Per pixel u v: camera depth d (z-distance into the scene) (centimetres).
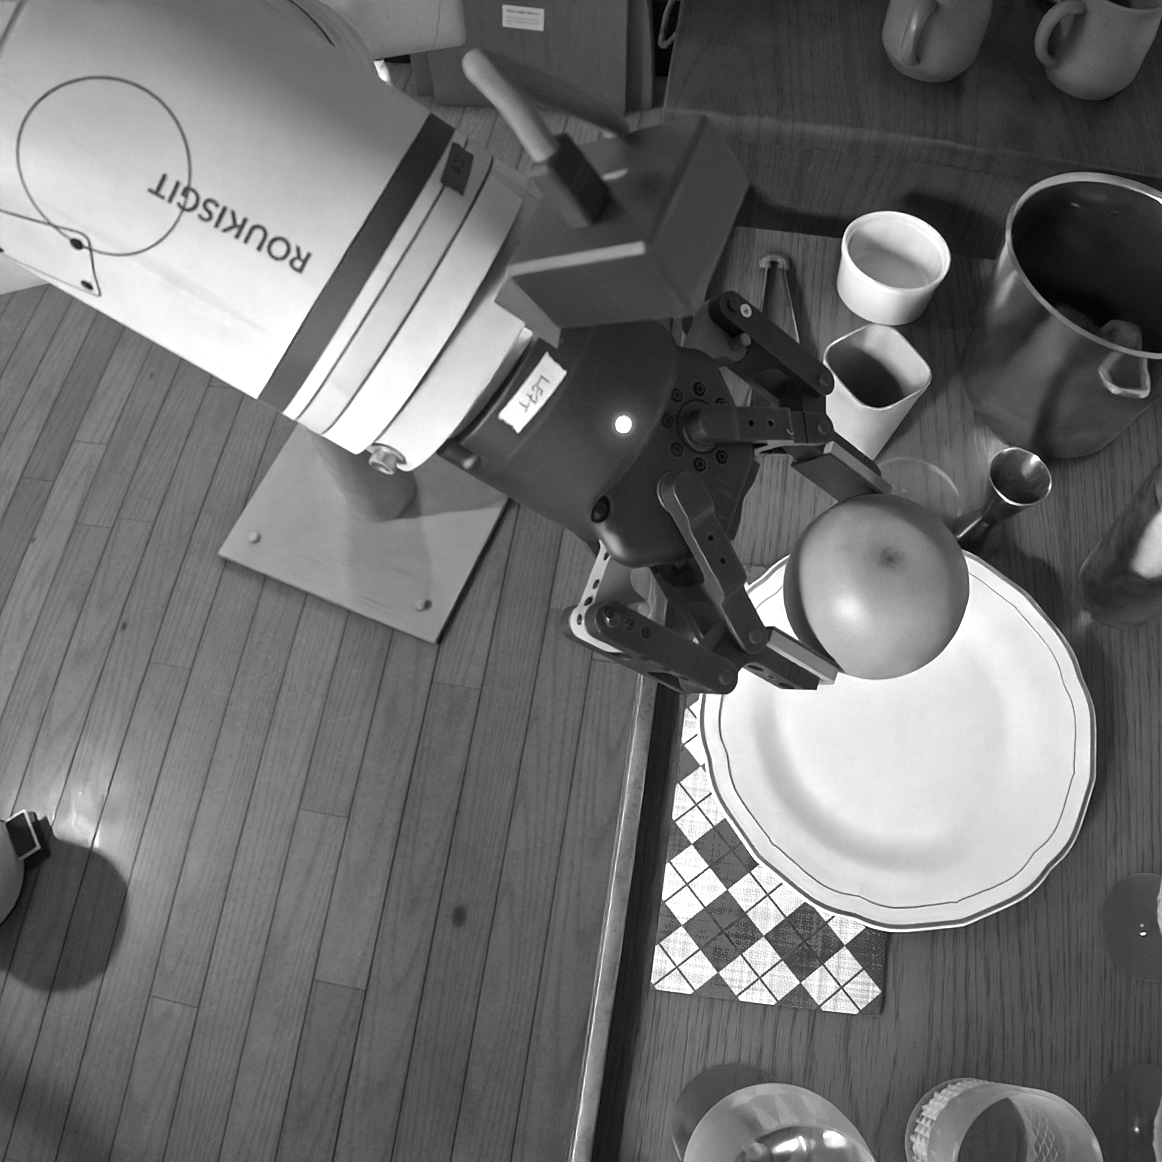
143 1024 124.7
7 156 19.4
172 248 21.2
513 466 27.3
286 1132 118.5
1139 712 59.6
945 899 53.2
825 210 83.4
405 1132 118.4
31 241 21.3
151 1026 124.6
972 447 68.8
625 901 53.9
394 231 22.2
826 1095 50.7
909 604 31.0
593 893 131.8
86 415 170.6
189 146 20.1
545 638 148.6
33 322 181.7
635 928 55.2
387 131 22.4
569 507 28.5
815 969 53.6
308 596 152.9
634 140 20.1
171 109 19.8
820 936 54.4
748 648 31.1
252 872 134.0
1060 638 59.6
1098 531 65.5
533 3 179.6
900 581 31.1
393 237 22.2
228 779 140.1
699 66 76.6
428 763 140.6
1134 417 63.2
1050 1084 50.2
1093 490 67.0
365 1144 117.8
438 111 203.4
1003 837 54.9
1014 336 60.5
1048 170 72.5
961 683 60.0
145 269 21.5
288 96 21.0
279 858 134.9
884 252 76.4
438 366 24.0
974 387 68.7
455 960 128.3
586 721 142.7
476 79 16.6
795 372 33.4
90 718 144.8
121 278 21.9
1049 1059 50.8
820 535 33.0
